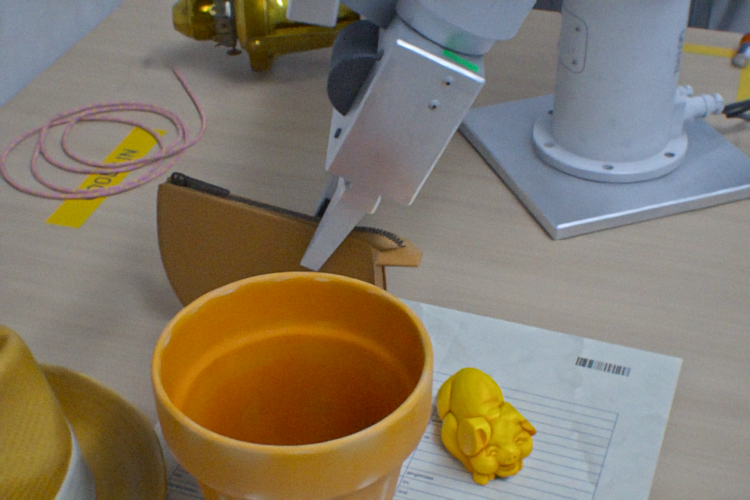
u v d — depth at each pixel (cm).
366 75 65.5
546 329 83.6
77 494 67.7
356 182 66.6
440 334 83.2
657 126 96.1
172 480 72.3
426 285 87.8
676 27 91.5
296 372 69.3
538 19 124.5
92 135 106.1
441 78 62.8
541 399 77.7
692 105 99.2
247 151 103.6
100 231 94.0
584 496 70.9
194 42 121.0
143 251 91.7
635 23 89.9
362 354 67.6
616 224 93.3
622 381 79.0
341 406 69.7
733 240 92.0
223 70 115.9
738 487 71.4
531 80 113.6
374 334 67.0
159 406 59.4
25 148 104.4
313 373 69.3
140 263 90.4
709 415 76.4
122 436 74.2
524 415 76.5
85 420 76.0
